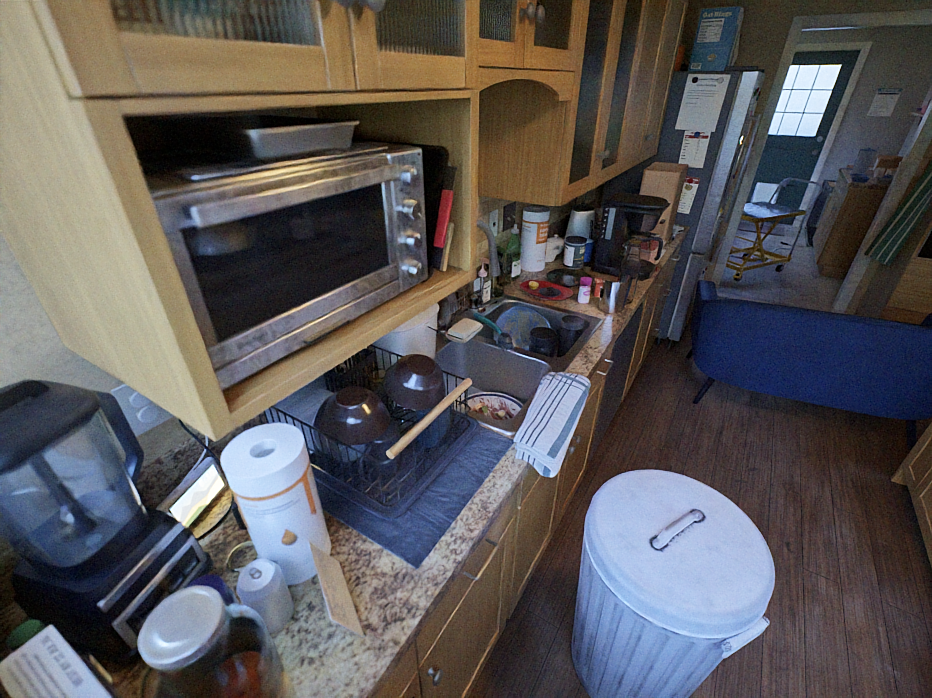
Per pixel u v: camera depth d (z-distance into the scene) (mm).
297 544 759
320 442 943
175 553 737
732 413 2648
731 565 1063
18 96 411
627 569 1058
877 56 4965
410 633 736
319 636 729
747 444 2422
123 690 664
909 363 2090
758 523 1989
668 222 2304
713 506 1210
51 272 602
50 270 600
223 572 824
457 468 1039
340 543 876
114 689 577
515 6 999
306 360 666
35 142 437
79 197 440
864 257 3392
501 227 1977
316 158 601
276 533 727
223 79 441
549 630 1601
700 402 2738
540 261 2111
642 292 1918
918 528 1967
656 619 1017
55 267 583
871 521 1998
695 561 1072
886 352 2095
